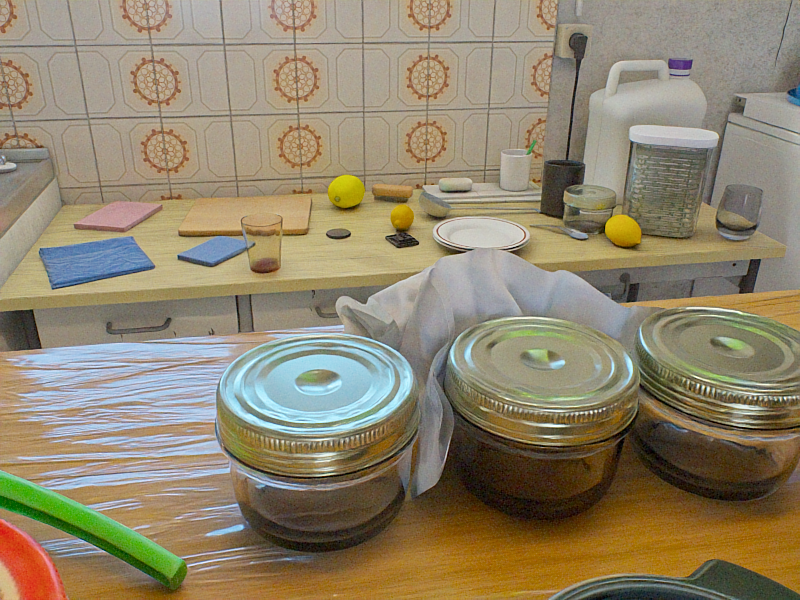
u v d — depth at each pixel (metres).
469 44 1.651
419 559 0.365
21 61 1.491
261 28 1.553
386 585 0.349
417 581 0.352
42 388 0.506
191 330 1.268
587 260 1.339
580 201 1.433
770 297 0.658
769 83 1.851
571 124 1.737
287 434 0.329
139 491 0.409
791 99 1.675
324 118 1.660
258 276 1.253
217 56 1.560
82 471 0.425
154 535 0.378
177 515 0.392
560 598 0.265
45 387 0.507
